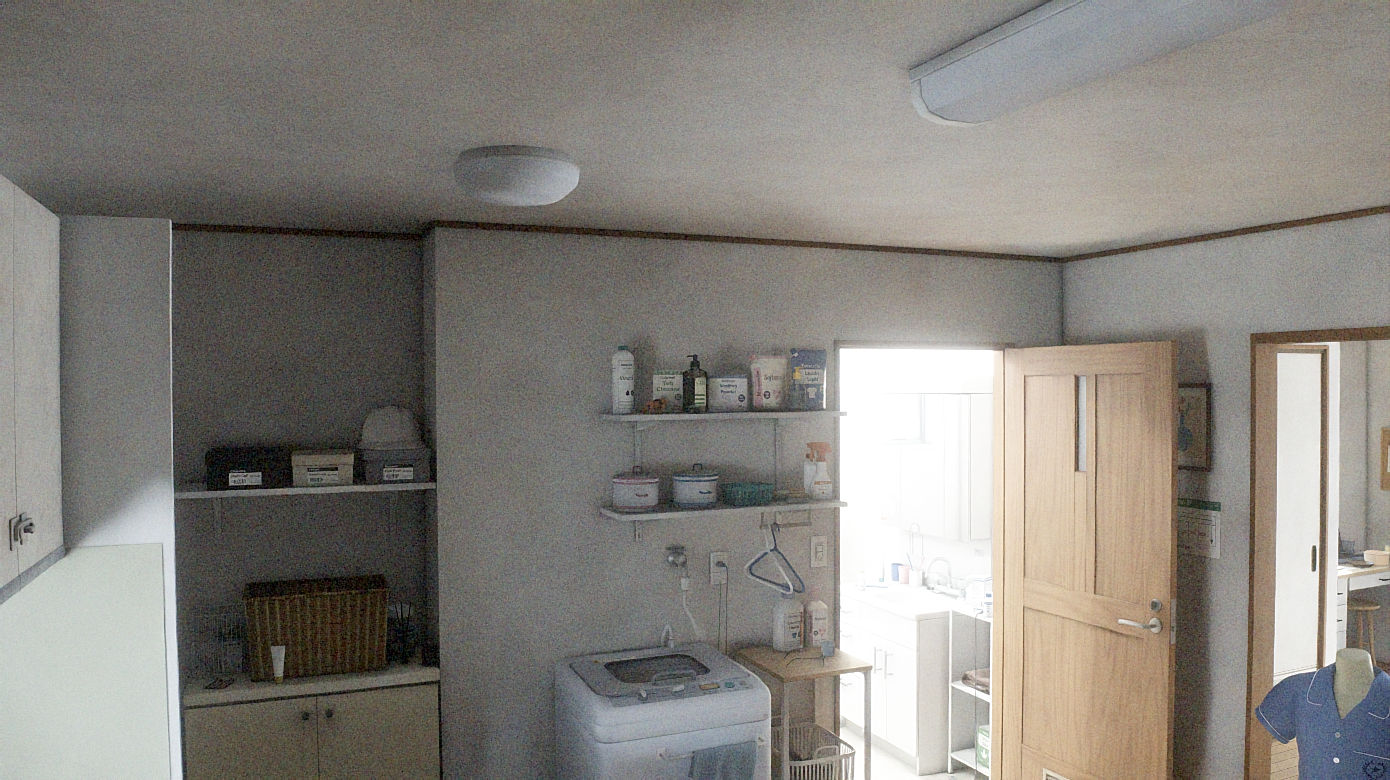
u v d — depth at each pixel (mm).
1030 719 4022
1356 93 1804
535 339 3375
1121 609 3589
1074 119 2024
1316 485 5006
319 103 1877
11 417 1403
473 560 3297
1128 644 3564
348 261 3434
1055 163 2436
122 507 1764
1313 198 2860
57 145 2142
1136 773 3524
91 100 1812
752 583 3706
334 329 3418
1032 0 1388
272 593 3318
